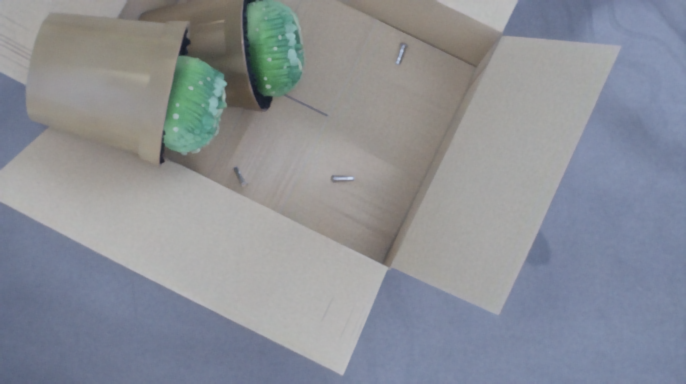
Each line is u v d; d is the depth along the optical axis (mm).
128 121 538
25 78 599
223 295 539
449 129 712
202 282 541
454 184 598
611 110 739
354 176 724
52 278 711
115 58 529
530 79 589
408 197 722
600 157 734
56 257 714
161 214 572
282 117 731
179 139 561
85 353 704
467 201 582
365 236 718
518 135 574
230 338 708
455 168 604
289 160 726
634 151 735
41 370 701
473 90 651
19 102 731
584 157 733
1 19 583
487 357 709
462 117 625
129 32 542
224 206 597
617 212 728
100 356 704
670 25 751
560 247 723
